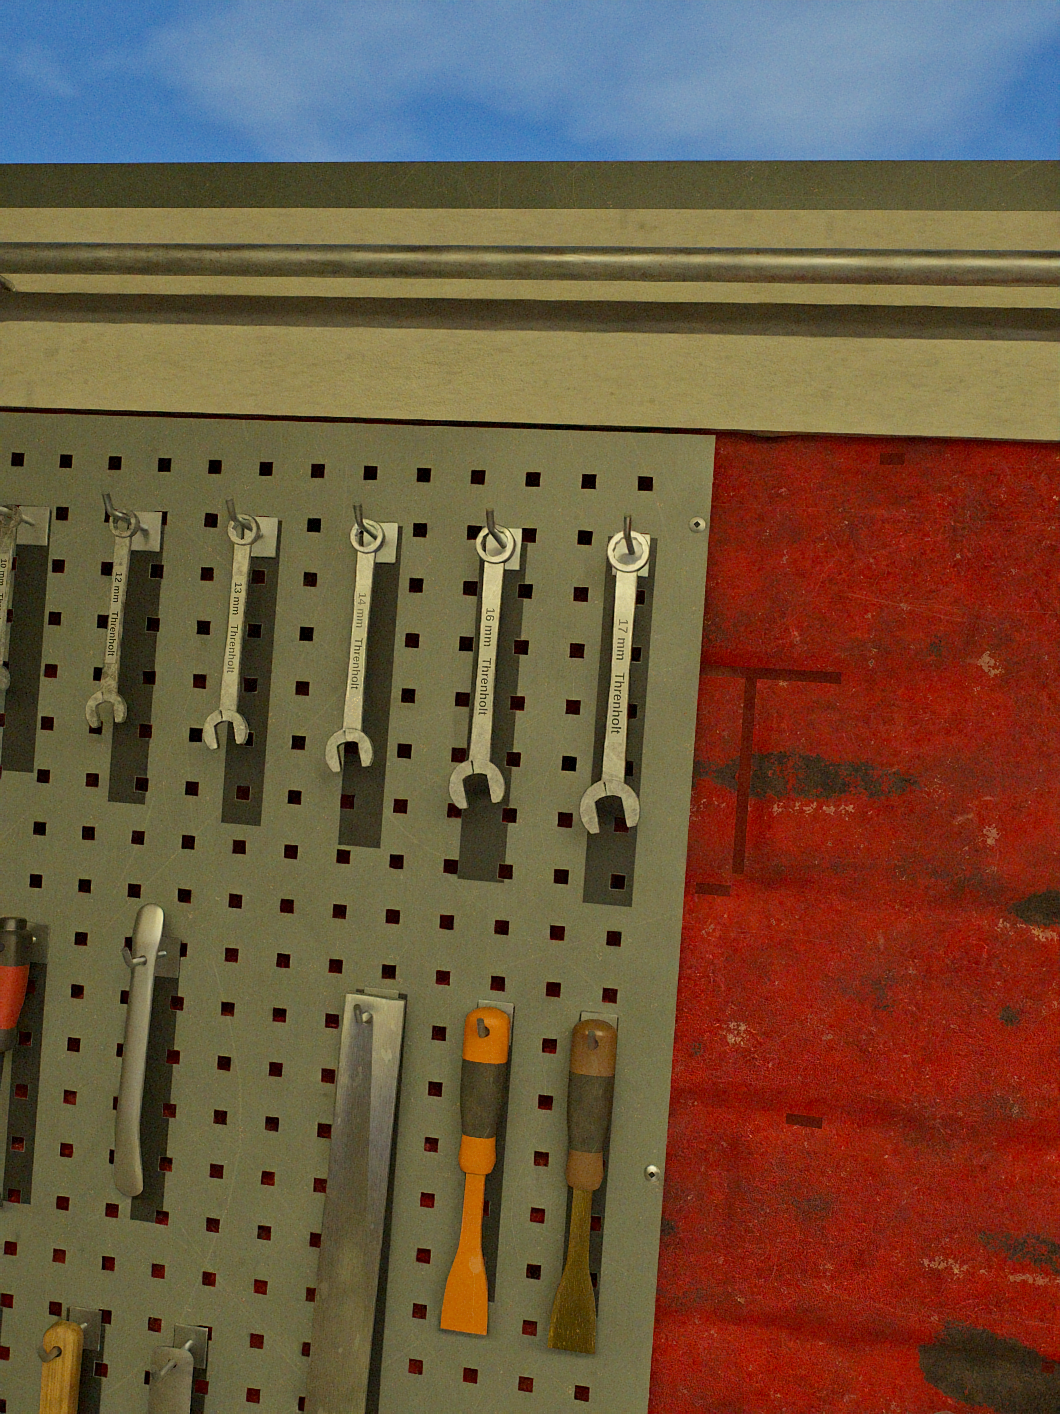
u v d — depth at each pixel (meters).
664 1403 0.774
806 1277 0.762
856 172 0.846
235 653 0.759
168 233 0.833
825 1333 0.764
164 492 0.807
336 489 0.788
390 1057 0.742
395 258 0.740
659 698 0.753
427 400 0.802
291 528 0.792
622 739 0.719
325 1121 0.783
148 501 0.808
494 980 0.797
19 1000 0.782
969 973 0.755
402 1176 0.774
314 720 0.788
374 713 0.781
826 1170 0.761
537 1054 0.762
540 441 0.767
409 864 0.776
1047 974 0.741
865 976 0.756
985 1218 0.748
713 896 0.785
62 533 0.818
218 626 0.799
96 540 0.814
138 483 0.810
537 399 0.790
